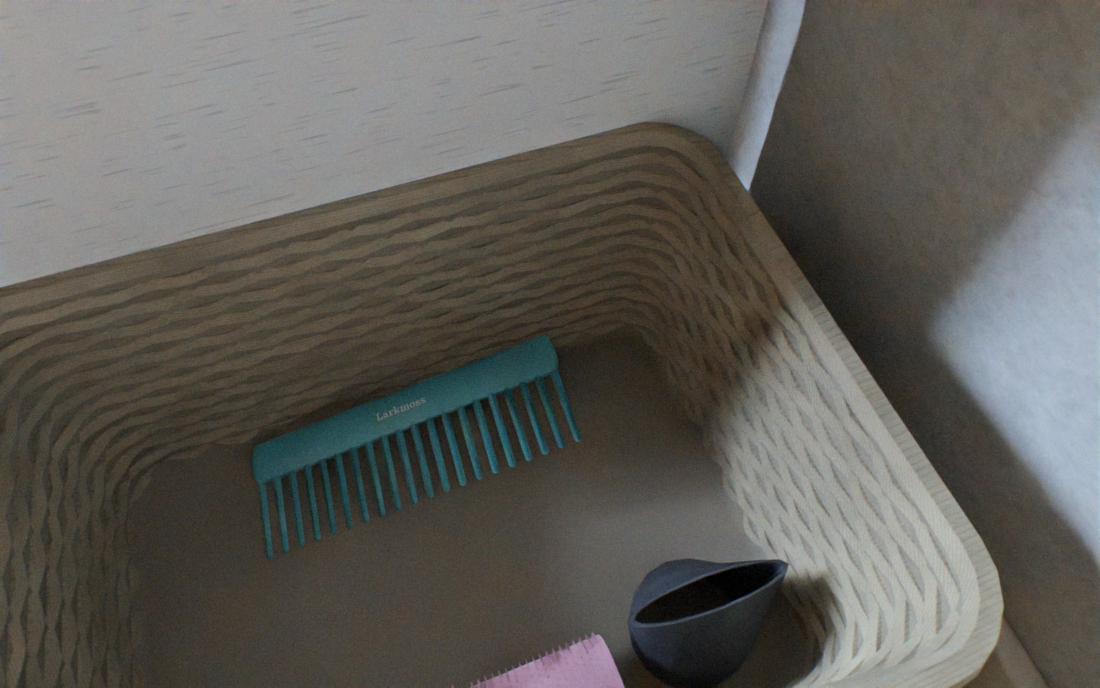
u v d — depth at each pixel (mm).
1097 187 221
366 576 376
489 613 365
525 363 380
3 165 258
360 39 263
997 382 282
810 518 320
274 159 293
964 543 234
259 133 281
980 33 245
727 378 367
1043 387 262
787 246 403
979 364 289
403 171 319
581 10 283
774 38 359
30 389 328
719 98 346
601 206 369
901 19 277
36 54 232
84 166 268
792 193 383
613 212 374
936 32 263
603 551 380
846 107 322
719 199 330
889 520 265
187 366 358
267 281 336
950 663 216
